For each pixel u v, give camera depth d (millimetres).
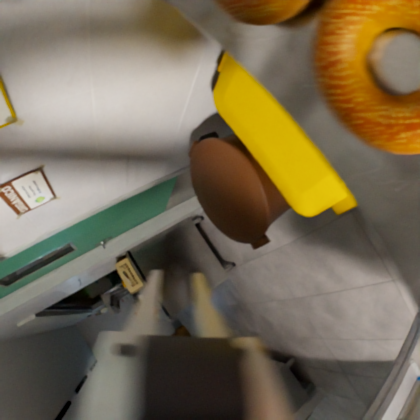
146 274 2037
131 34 418
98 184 867
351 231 1150
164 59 536
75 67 407
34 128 464
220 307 3367
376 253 1065
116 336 81
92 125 589
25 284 1507
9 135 427
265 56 177
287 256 1674
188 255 2228
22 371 2216
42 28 291
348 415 1832
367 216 168
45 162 582
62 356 3847
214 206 862
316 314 1665
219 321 127
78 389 3320
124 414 51
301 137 467
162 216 2125
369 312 1228
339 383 1758
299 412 1908
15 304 1435
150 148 881
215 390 50
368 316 1245
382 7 76
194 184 932
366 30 92
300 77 163
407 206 137
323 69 117
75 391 3225
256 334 2770
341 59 107
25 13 249
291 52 157
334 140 165
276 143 529
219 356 60
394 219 149
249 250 2055
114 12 350
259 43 174
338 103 119
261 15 132
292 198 569
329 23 100
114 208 1422
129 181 1007
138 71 524
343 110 118
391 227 153
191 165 899
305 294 1680
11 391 1733
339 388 1788
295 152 497
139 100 619
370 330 1264
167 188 1686
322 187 482
